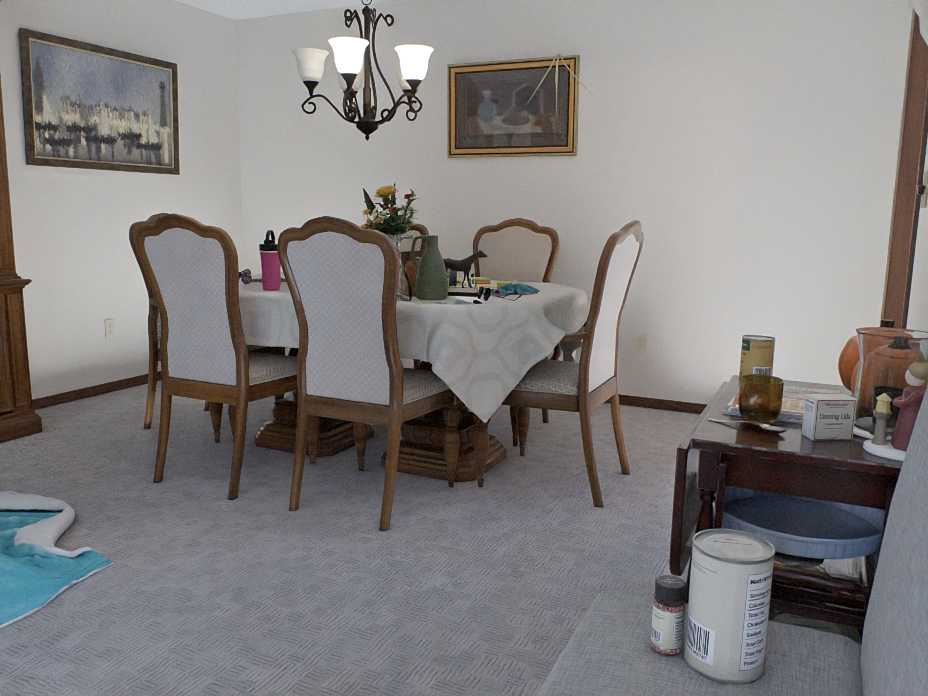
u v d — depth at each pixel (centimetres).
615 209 445.5
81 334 450.4
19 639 198.4
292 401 368.8
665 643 109.5
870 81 380.9
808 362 413.1
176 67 490.4
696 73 415.4
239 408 298.5
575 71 439.3
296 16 518.3
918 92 337.8
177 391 312.3
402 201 504.7
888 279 354.4
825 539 135.5
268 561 246.4
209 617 211.5
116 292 470.2
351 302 268.8
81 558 242.7
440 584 233.1
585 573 241.7
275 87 534.2
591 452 295.0
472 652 196.9
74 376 448.6
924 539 83.0
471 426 336.9
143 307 490.0
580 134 447.6
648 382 452.5
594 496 297.1
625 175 440.1
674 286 437.6
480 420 309.3
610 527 278.0
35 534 250.6
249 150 552.0
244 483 317.0
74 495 300.0
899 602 87.5
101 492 303.8
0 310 360.3
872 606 107.5
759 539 108.0
